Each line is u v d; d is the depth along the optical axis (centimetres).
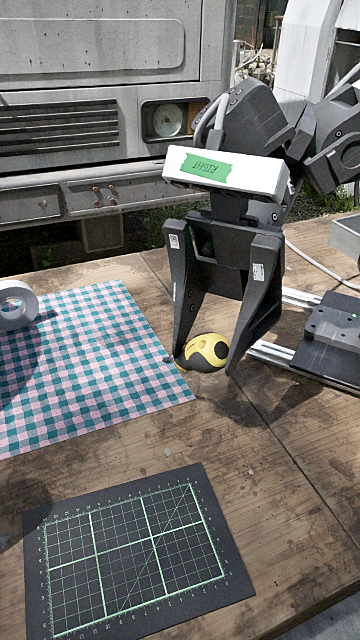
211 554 39.2
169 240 37.3
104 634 34.3
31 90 164.3
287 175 31.7
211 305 69.9
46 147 176.1
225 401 53.9
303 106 320.8
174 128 195.4
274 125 38.4
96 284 73.8
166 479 44.9
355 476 46.1
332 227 85.2
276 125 38.5
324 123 39.3
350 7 278.6
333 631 84.2
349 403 54.1
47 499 43.3
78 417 51.3
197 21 173.6
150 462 46.8
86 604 35.9
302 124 38.7
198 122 39.2
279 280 36.8
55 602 36.0
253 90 36.5
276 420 51.7
